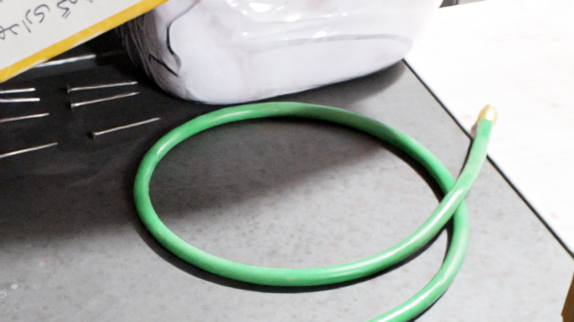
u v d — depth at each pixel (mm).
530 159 763
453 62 867
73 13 684
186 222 728
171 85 827
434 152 775
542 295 657
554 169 752
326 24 794
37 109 845
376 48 822
